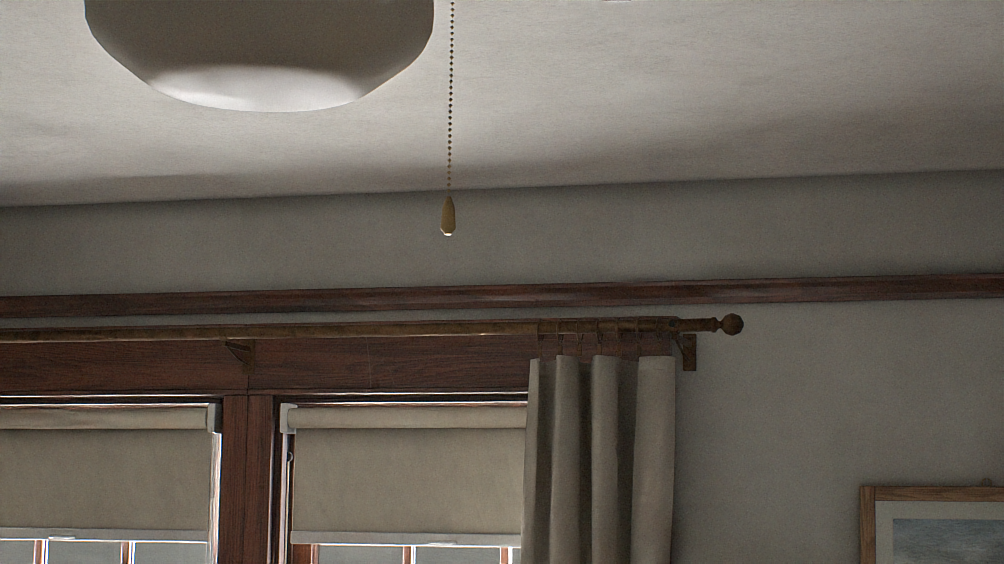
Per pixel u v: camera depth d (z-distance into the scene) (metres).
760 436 3.824
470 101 3.266
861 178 3.832
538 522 3.845
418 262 4.071
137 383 4.195
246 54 1.265
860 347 3.791
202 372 4.155
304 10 1.247
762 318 3.853
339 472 4.074
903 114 3.310
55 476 4.258
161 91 1.349
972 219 3.762
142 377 4.194
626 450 3.812
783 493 3.797
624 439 3.810
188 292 4.182
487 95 3.221
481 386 3.977
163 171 3.921
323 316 4.116
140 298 4.214
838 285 3.797
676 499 3.855
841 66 2.993
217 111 3.372
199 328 4.030
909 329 3.769
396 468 4.040
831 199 3.844
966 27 2.762
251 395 4.119
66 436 4.263
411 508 4.019
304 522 4.082
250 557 4.073
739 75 3.059
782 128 3.433
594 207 3.979
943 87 3.116
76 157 3.794
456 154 3.705
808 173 3.833
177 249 4.232
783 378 3.826
